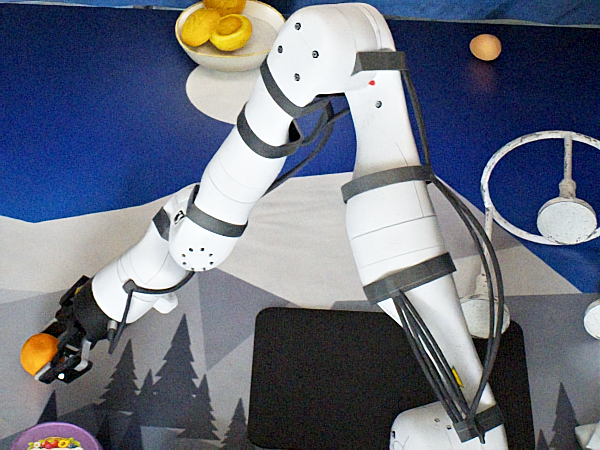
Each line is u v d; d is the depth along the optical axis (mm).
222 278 2199
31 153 2443
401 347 2075
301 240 2265
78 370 1938
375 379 2027
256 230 2285
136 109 2537
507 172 2390
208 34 2582
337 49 1598
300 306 2150
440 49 2673
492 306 1514
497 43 2617
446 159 2419
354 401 1995
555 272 2198
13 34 2724
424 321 1566
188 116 2520
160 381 2034
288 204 2333
